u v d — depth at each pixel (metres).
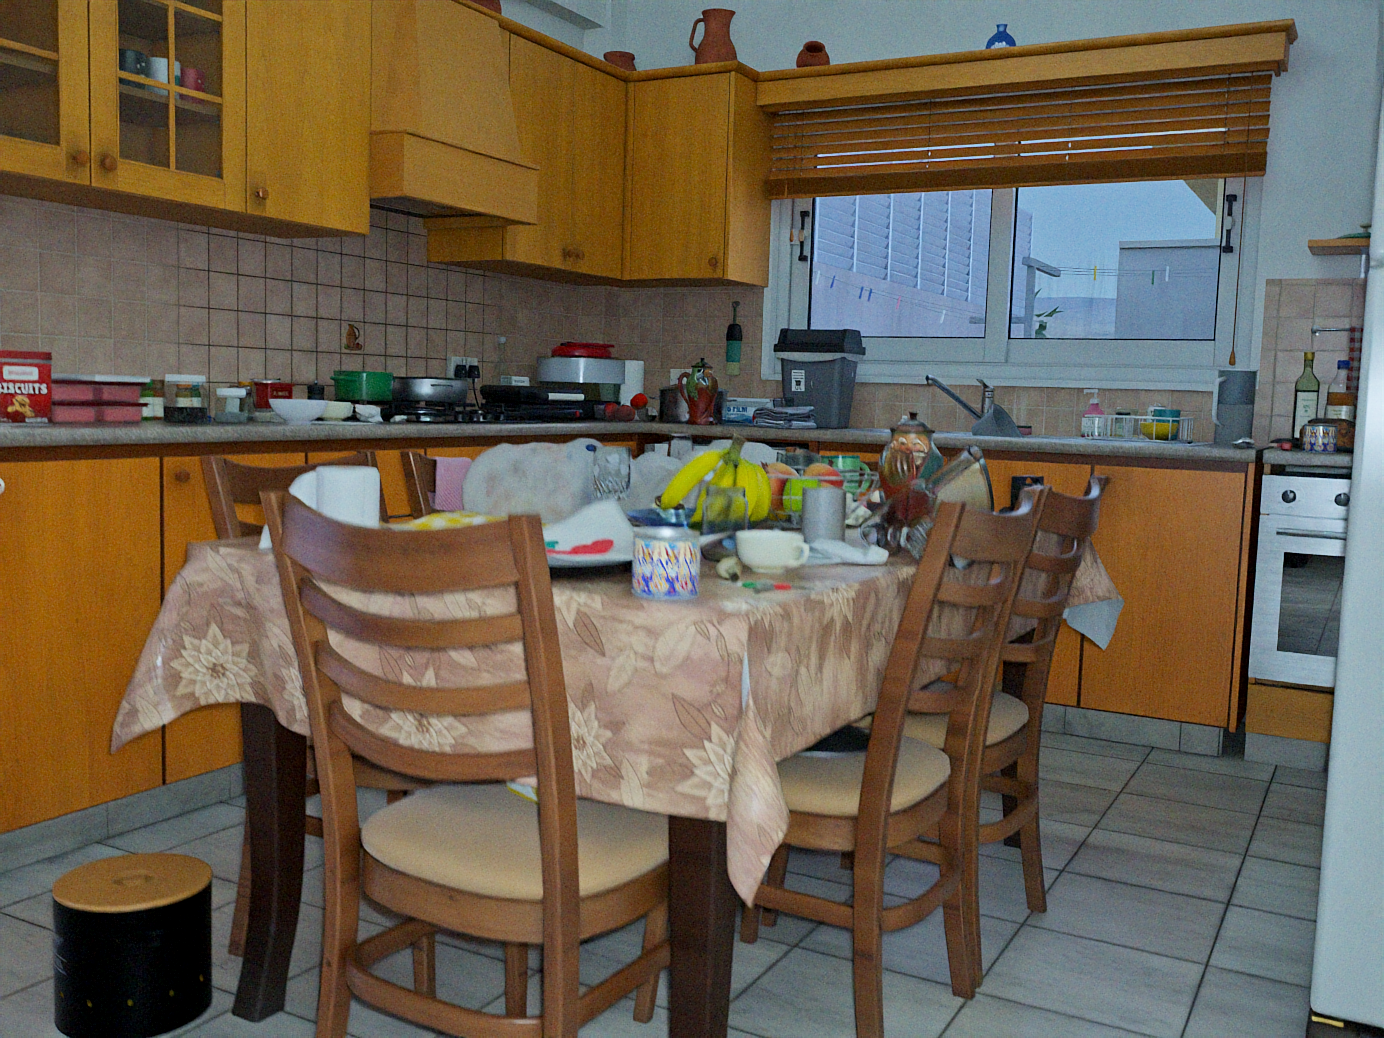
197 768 3.025
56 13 2.851
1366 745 1.963
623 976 1.699
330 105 3.577
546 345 5.146
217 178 3.257
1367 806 1.969
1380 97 4.014
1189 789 3.532
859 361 4.961
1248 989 2.322
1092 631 3.056
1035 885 2.641
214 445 3.025
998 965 2.389
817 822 1.941
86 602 2.734
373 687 1.568
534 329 5.067
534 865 1.594
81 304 3.329
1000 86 4.468
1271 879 2.872
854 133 4.781
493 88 4.074
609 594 1.656
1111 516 3.906
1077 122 4.383
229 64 3.265
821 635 1.732
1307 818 3.312
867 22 4.788
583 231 4.712
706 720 1.581
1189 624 3.820
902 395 4.813
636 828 1.728
